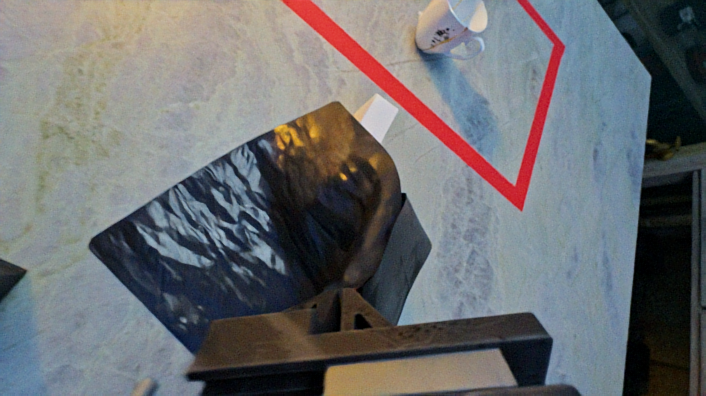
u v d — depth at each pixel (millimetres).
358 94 419
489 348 64
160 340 275
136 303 272
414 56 481
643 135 844
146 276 276
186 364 282
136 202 283
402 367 64
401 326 71
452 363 63
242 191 326
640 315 1436
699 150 1122
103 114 282
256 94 352
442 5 404
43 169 257
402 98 455
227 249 311
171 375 275
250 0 367
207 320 293
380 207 218
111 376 256
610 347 607
